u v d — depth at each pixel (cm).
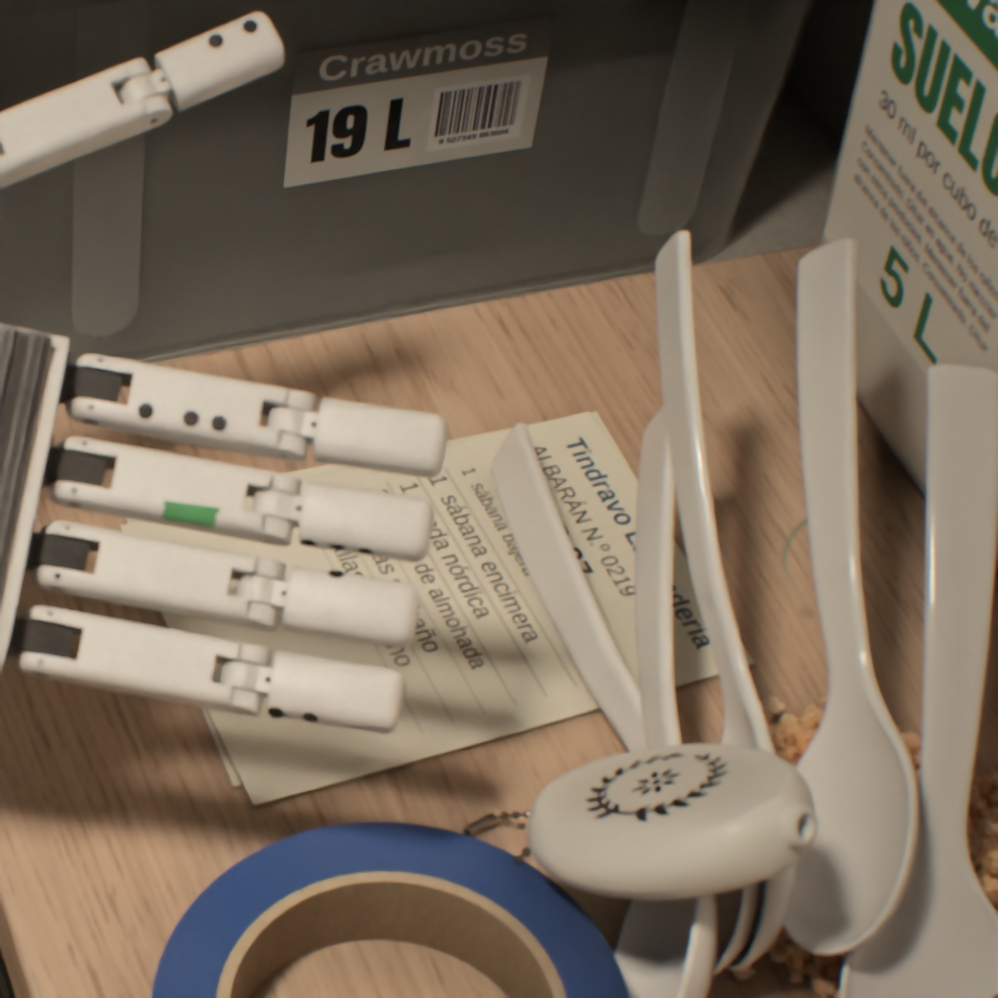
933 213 66.1
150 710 66.3
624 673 63.8
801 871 60.2
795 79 109.9
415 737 65.5
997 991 58.2
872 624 68.3
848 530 60.6
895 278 69.0
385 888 59.7
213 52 58.6
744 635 68.0
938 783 58.9
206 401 56.8
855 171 69.9
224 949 58.2
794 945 60.4
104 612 68.6
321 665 55.5
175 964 58.0
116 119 58.2
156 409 56.8
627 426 73.5
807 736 64.2
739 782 55.2
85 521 70.9
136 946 61.3
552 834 57.7
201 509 56.3
